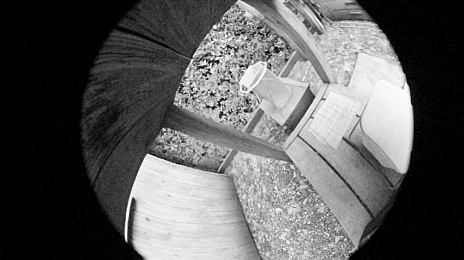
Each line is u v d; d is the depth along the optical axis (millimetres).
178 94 934
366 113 142
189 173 974
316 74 755
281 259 305
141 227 207
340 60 533
